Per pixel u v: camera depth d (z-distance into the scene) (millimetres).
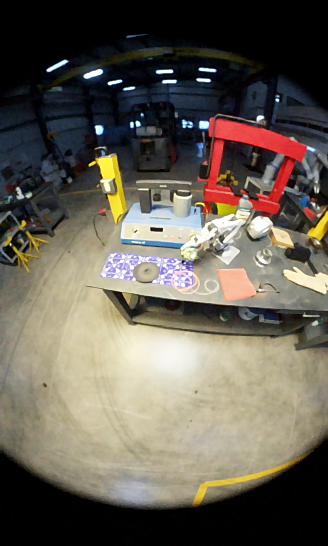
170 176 3830
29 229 2297
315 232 869
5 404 776
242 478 390
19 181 3886
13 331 1336
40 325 1410
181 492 391
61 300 1609
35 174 4270
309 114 1452
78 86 5258
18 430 629
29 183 1746
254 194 1212
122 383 1094
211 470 533
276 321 1085
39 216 1981
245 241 839
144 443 760
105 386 1073
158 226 779
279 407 792
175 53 2064
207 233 582
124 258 788
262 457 501
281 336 1216
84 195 3399
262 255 685
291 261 731
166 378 1116
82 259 1994
